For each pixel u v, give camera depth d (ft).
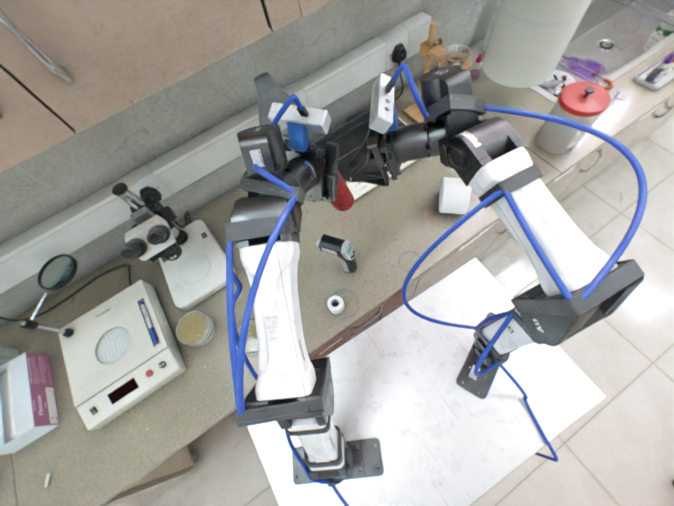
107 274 3.393
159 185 2.958
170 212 2.842
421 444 2.286
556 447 4.638
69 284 3.398
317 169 1.649
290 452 2.363
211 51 1.557
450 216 3.198
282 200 1.219
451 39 3.973
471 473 2.179
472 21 3.951
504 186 1.249
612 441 4.590
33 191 2.531
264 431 2.445
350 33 3.107
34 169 2.423
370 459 2.257
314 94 3.205
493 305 2.648
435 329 2.621
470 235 3.082
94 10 1.220
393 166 1.701
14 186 2.430
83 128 1.488
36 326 2.604
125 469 2.559
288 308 1.200
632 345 5.090
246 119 2.989
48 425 2.680
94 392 2.657
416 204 3.307
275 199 1.228
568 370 2.377
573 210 6.226
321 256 3.178
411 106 3.874
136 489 3.643
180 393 2.765
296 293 1.312
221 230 3.463
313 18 2.791
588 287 1.110
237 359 1.069
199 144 2.919
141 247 2.396
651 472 4.390
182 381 2.808
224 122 3.008
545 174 3.277
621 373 4.942
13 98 1.272
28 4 1.115
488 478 2.156
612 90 3.653
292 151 1.647
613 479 4.407
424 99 1.493
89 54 1.306
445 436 2.290
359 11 2.990
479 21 4.023
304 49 2.956
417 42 3.479
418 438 2.304
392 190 3.420
